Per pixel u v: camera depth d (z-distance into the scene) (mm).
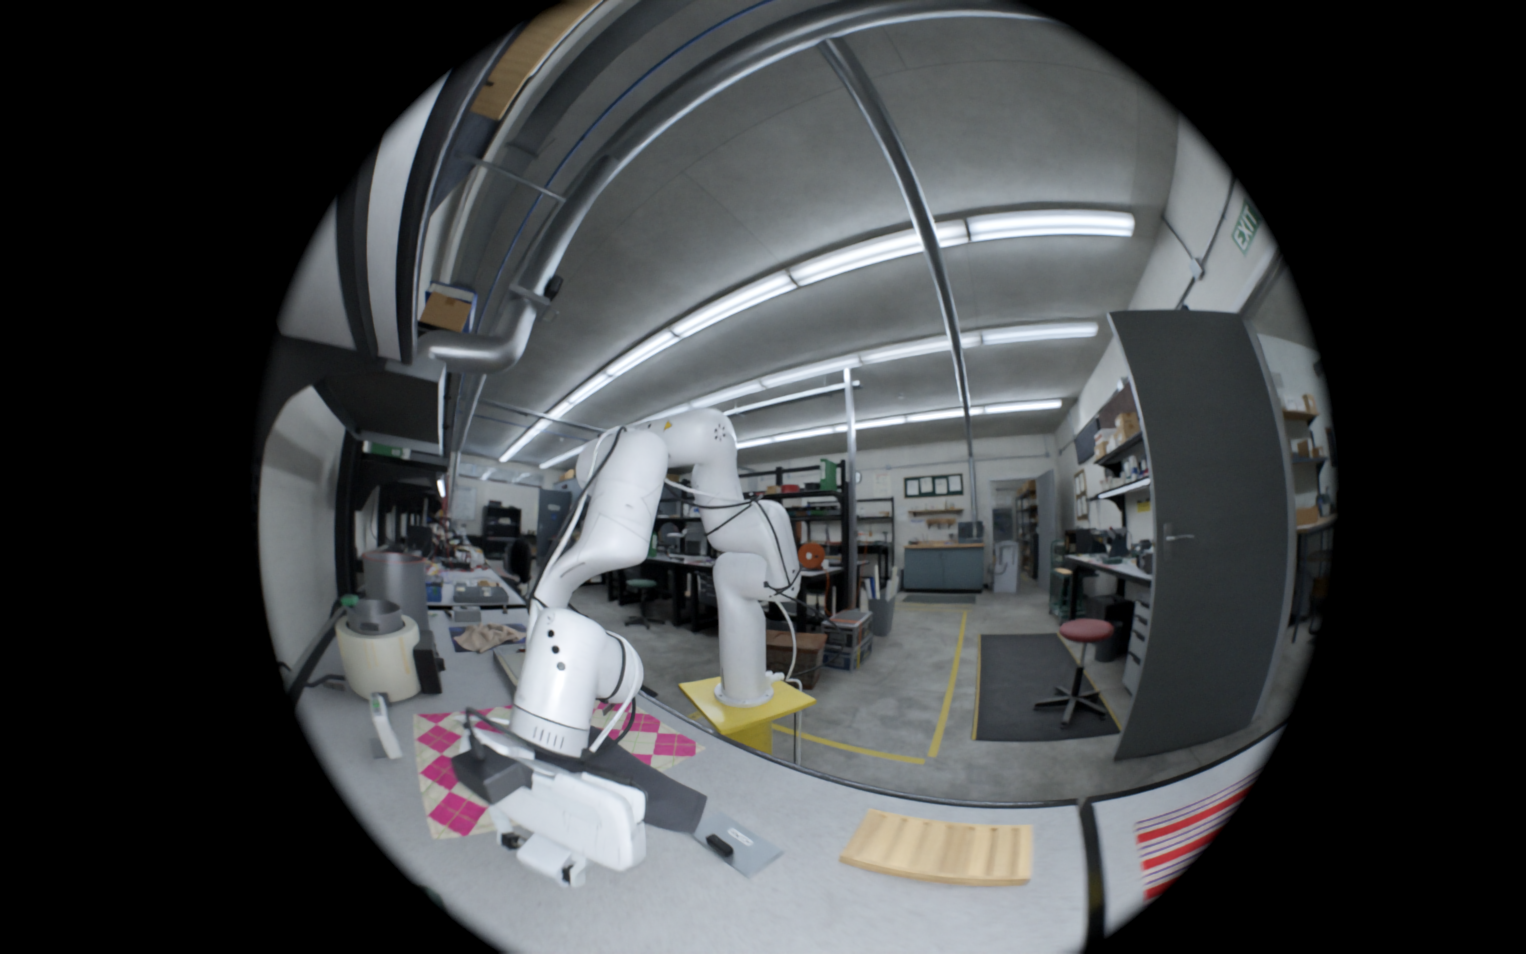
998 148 756
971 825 177
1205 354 526
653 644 2745
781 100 705
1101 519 2915
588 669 223
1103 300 1553
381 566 315
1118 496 2292
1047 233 1155
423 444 588
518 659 509
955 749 1153
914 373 3448
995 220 1214
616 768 276
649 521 364
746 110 753
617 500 334
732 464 540
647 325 2520
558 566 298
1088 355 2372
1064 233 1134
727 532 552
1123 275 1200
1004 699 1517
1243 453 413
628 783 167
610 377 3282
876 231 1556
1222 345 434
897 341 2831
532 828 106
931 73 445
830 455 7409
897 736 1364
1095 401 2778
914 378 3571
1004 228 1238
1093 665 1559
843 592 3046
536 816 116
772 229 1582
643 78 415
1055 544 3773
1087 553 2537
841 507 3120
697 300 2258
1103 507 2848
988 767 947
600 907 71
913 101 632
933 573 5393
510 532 7333
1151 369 753
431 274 751
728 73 418
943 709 1573
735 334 2788
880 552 5899
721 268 1919
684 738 388
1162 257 753
